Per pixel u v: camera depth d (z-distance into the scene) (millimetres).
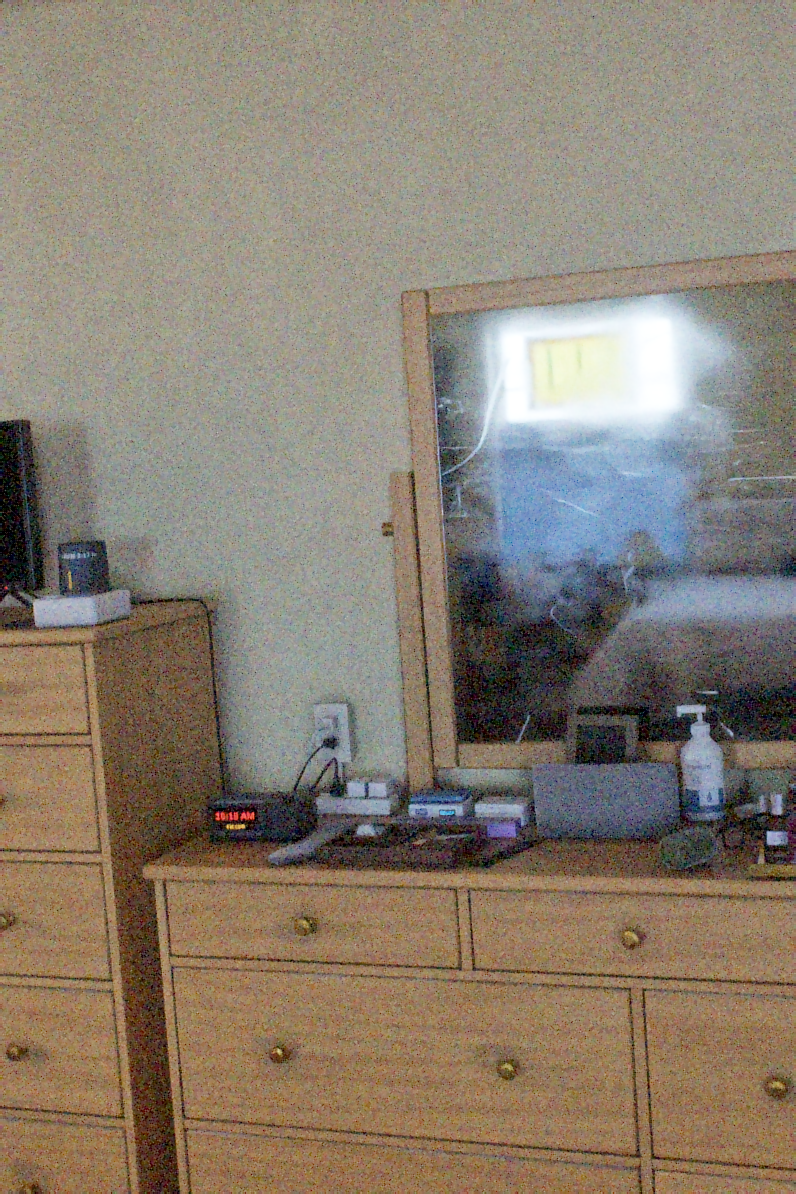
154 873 2619
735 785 2817
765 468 2670
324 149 2943
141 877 2780
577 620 2805
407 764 2928
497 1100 2475
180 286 3070
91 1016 2729
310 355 2996
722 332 2669
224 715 3138
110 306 3124
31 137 3142
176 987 2644
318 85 2934
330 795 2941
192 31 3005
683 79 2717
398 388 2946
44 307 3173
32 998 2766
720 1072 2352
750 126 2689
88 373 3156
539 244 2829
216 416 3074
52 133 3126
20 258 3179
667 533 2736
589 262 2803
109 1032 2721
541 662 2835
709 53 2698
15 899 2755
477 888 2438
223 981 2613
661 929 2358
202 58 3004
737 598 2708
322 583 3038
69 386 3174
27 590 2980
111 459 3160
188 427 3096
